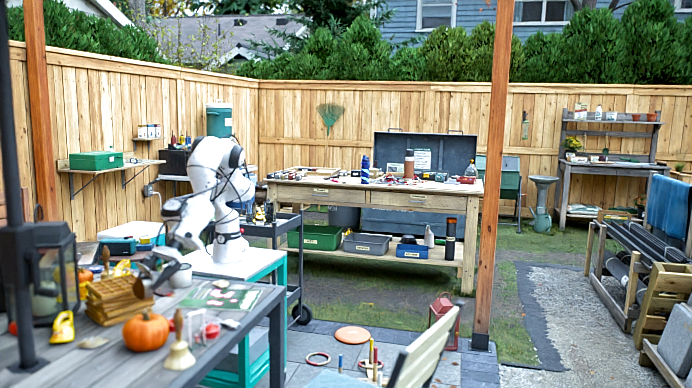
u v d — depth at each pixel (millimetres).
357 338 3165
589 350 3132
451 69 7779
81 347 1463
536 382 2742
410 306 3772
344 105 7368
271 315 1993
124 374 1323
